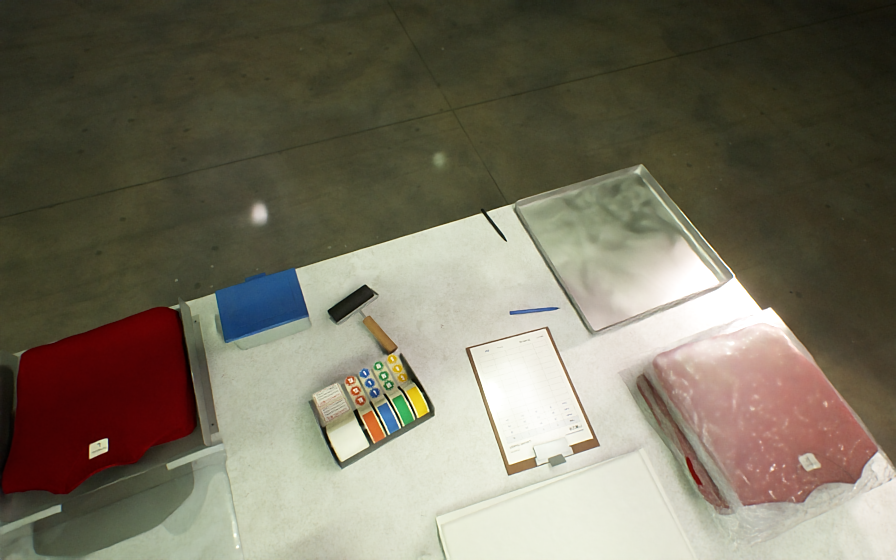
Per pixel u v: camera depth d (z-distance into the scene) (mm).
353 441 927
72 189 2431
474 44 3271
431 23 3372
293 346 1104
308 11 3364
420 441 1010
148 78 2903
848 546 951
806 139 2951
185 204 2422
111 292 2143
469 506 938
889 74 3363
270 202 2459
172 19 3226
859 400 2075
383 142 2731
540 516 935
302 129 2749
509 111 2932
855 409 2053
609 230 1331
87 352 1016
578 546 912
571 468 999
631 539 923
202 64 3000
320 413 986
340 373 1077
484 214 1331
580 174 2687
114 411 956
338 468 973
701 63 3305
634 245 1308
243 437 994
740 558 929
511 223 1329
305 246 2330
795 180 2759
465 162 2686
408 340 1128
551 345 1138
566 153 2769
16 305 2085
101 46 3036
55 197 2399
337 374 1076
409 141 2747
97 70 2915
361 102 2898
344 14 3370
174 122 2721
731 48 3421
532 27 3417
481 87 3036
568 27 3443
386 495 952
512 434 1024
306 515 926
